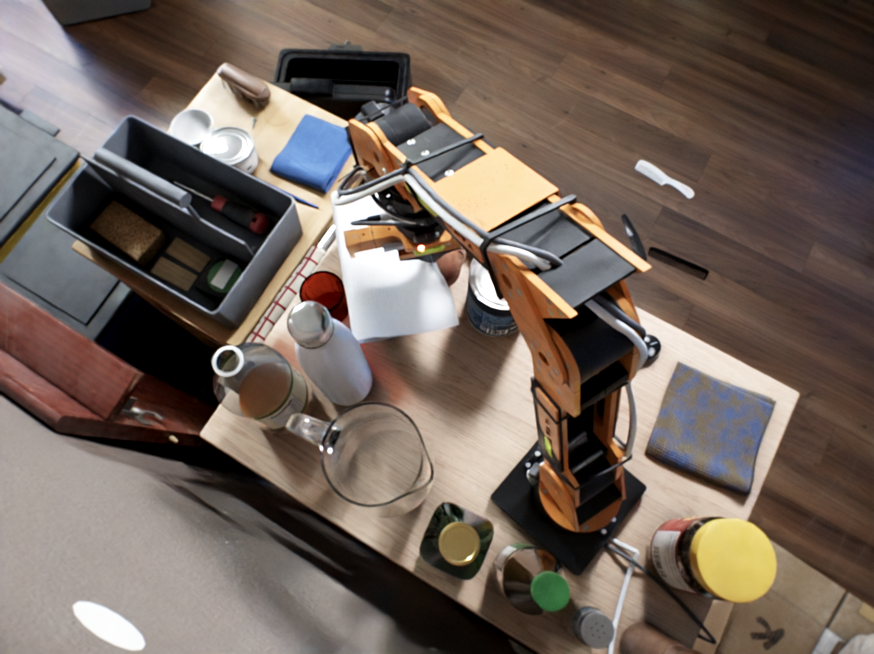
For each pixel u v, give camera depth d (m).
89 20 2.141
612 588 0.724
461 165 0.466
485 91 2.006
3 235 1.296
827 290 1.768
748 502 0.751
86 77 2.061
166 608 0.376
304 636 0.488
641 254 1.814
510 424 0.787
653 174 1.898
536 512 0.738
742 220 1.843
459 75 2.028
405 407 0.797
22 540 0.343
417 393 0.802
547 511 0.674
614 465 0.576
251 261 0.844
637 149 1.927
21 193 1.323
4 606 0.266
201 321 0.924
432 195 0.426
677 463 0.758
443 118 0.511
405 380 0.808
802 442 1.634
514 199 0.420
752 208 1.855
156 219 0.976
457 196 0.438
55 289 1.249
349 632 0.582
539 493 0.687
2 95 2.047
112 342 1.286
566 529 0.684
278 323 0.836
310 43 2.083
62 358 0.727
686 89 1.996
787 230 1.830
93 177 0.920
